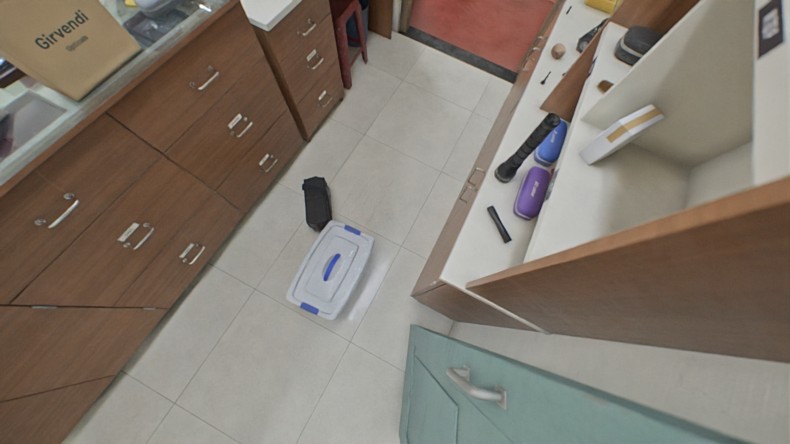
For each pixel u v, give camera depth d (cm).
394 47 206.9
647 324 33.0
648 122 38.2
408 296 144.9
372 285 145.2
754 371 27.8
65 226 73.9
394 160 172.9
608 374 43.2
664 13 53.8
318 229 149.8
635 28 51.9
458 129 185.8
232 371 126.2
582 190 43.1
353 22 184.0
